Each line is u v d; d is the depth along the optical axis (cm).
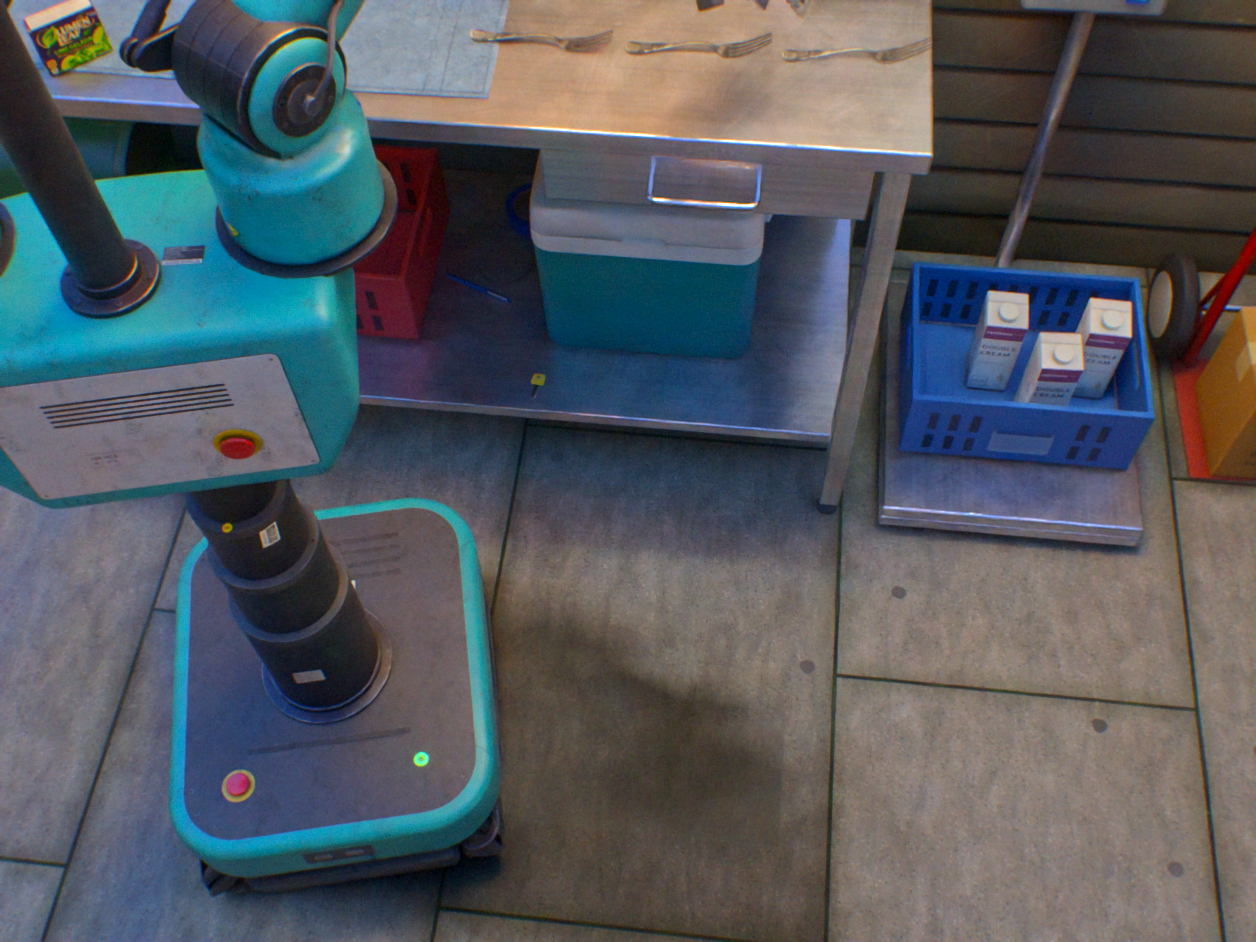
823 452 245.8
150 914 204.6
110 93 169.1
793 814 210.6
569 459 246.1
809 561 234.0
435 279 239.9
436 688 196.8
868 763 214.7
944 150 246.7
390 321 227.7
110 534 239.7
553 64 170.2
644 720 219.2
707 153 164.5
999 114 237.9
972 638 225.8
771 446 246.7
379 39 173.0
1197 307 239.8
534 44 172.2
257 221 115.5
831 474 227.7
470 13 175.3
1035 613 227.9
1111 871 205.0
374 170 119.8
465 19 174.7
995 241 265.5
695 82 168.0
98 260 114.3
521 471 244.9
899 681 222.0
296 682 186.0
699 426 223.0
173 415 124.9
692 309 218.2
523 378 228.1
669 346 227.7
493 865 207.3
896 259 269.4
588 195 175.3
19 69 98.0
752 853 207.5
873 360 256.4
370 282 219.2
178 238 122.4
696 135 163.1
